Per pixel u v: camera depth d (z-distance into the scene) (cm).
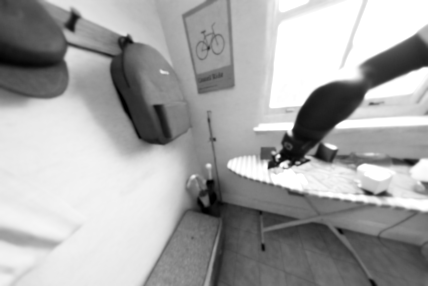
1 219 20.2
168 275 54.2
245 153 91.5
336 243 89.2
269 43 59.8
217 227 71.8
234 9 50.5
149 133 45.8
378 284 69.1
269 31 57.5
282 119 77.8
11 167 24.8
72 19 28.8
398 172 47.7
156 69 39.6
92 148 37.4
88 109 36.2
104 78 39.8
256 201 118.8
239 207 129.8
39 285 28.7
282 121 78.5
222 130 86.9
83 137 35.3
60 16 29.3
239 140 86.7
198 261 57.4
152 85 39.9
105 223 41.6
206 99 77.7
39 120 27.9
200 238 66.9
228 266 85.8
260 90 64.1
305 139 26.0
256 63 58.2
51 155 29.8
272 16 54.6
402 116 58.1
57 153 30.7
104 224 41.3
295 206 105.3
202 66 67.2
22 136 25.9
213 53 61.8
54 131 30.1
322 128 22.5
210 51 61.8
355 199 40.2
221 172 114.2
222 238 85.5
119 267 46.7
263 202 116.2
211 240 65.3
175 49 67.2
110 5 40.7
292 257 85.4
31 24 20.5
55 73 26.9
